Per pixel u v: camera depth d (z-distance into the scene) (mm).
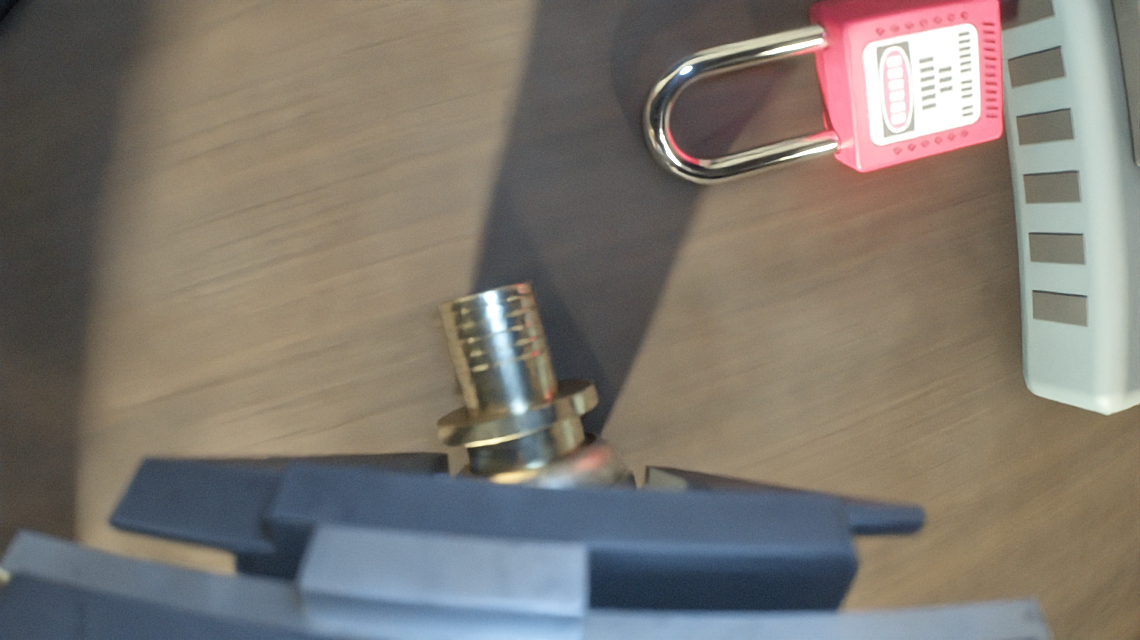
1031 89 171
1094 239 160
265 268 163
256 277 163
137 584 59
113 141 153
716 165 173
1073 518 217
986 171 195
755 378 187
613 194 176
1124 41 146
